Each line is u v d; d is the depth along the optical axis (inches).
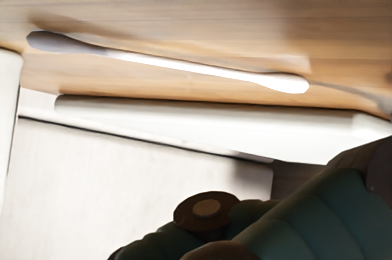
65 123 19.36
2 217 17.85
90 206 19.90
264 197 25.79
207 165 23.42
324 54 7.95
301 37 7.29
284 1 6.07
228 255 4.32
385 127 12.32
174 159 22.26
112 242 20.57
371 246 4.52
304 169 27.72
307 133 12.45
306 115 12.22
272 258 4.34
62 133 19.08
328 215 4.48
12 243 18.11
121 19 7.53
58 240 19.16
